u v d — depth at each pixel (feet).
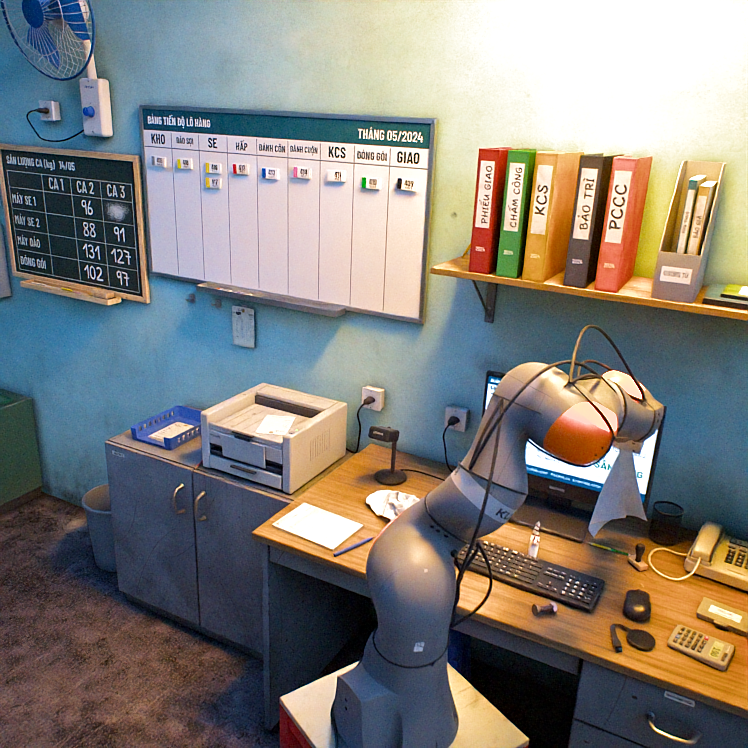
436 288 7.404
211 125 8.063
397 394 7.996
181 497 8.065
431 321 7.540
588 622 5.496
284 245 8.067
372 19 6.907
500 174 5.968
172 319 9.274
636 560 6.197
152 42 8.180
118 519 8.719
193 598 8.480
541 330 7.008
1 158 9.841
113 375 10.117
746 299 5.467
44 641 8.500
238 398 8.091
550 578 5.919
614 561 6.287
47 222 9.782
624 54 5.990
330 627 8.083
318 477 7.830
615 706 5.261
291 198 7.847
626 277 6.063
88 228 9.448
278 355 8.628
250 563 7.846
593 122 6.251
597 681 5.272
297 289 8.156
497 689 8.117
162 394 9.762
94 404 10.492
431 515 4.438
